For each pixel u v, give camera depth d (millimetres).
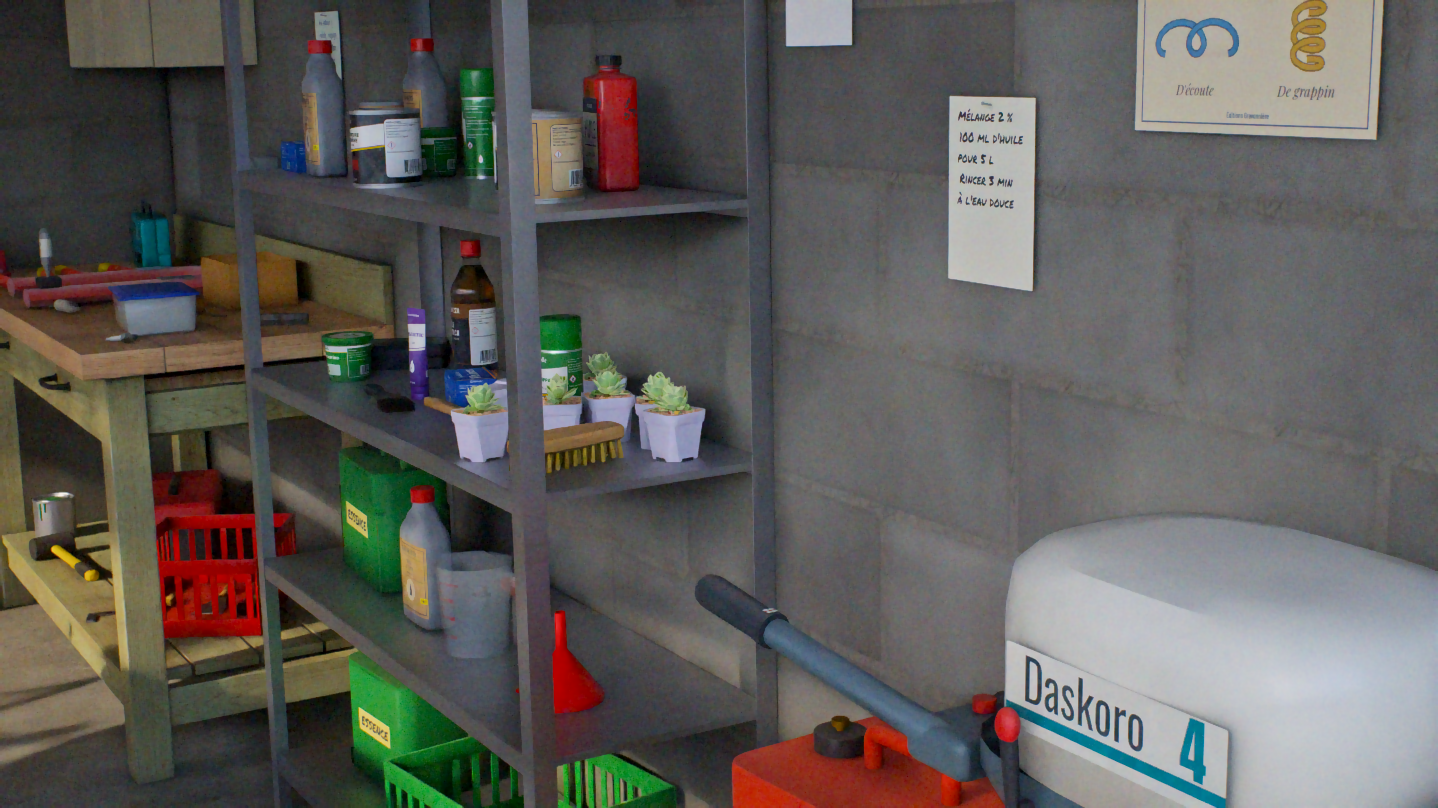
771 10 2439
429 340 3384
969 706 1682
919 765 2092
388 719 3277
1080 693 1428
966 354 2163
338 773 3413
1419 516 1633
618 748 2501
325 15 3902
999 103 2054
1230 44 1753
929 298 2212
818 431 2454
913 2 2175
